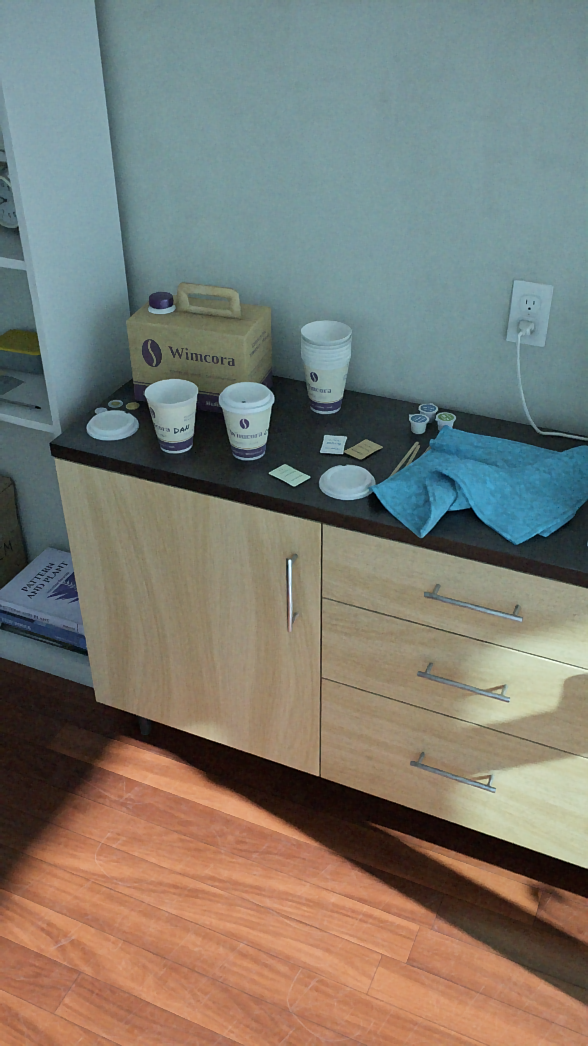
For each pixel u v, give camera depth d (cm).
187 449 177.0
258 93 175.0
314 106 172.1
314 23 164.8
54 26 166.7
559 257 168.6
